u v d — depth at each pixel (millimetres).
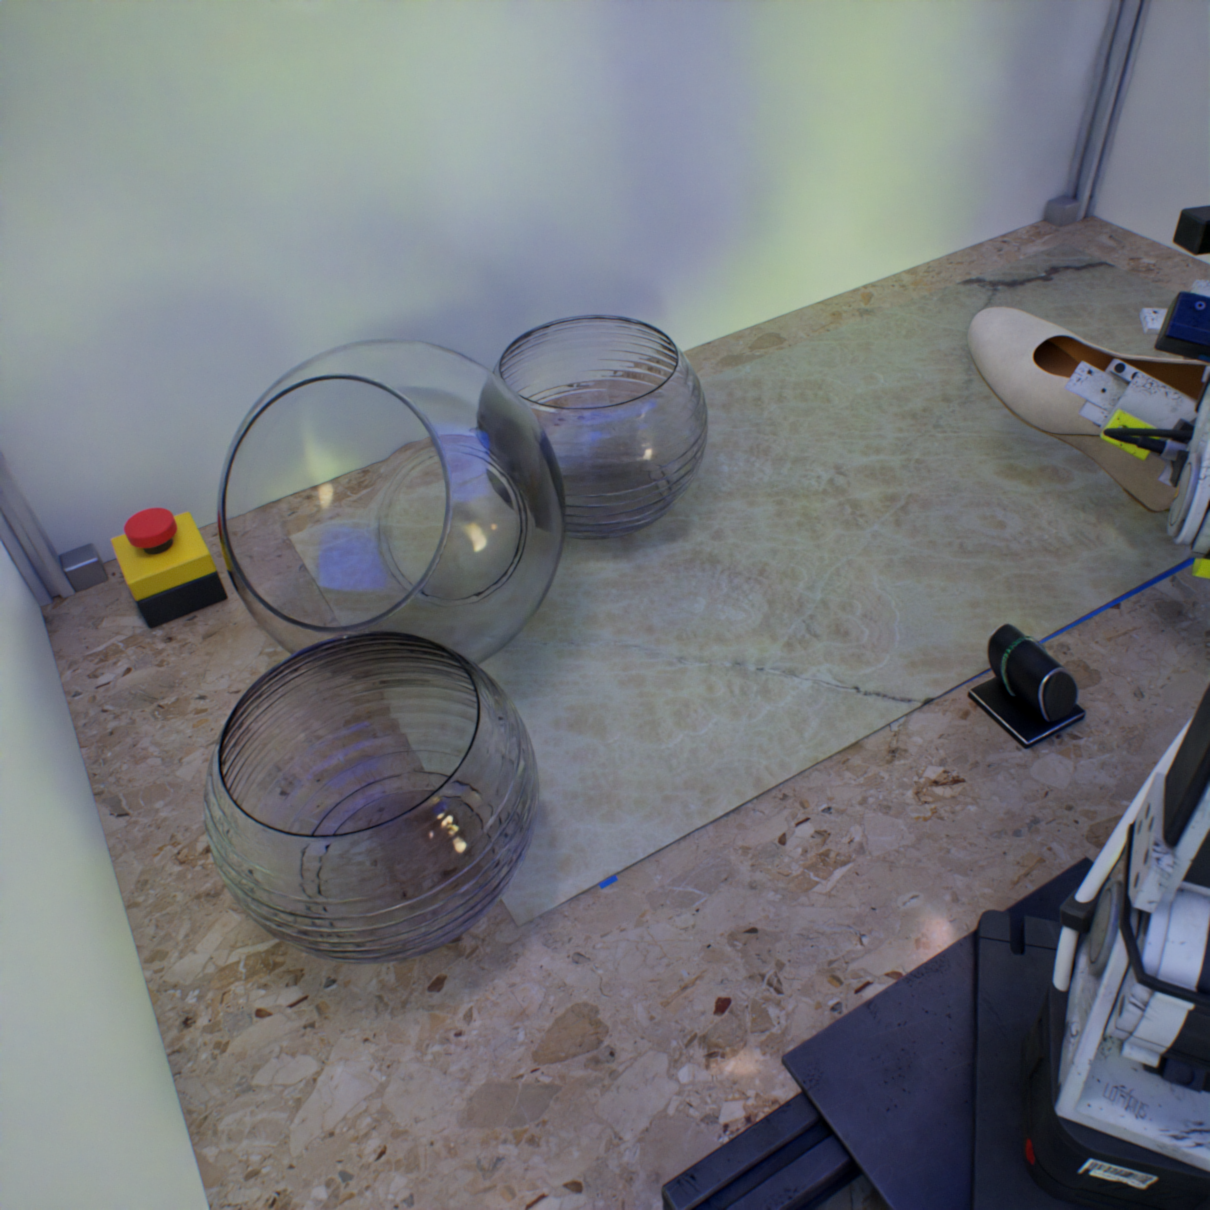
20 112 727
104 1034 506
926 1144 519
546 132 934
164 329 863
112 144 767
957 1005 569
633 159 994
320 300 917
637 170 1004
